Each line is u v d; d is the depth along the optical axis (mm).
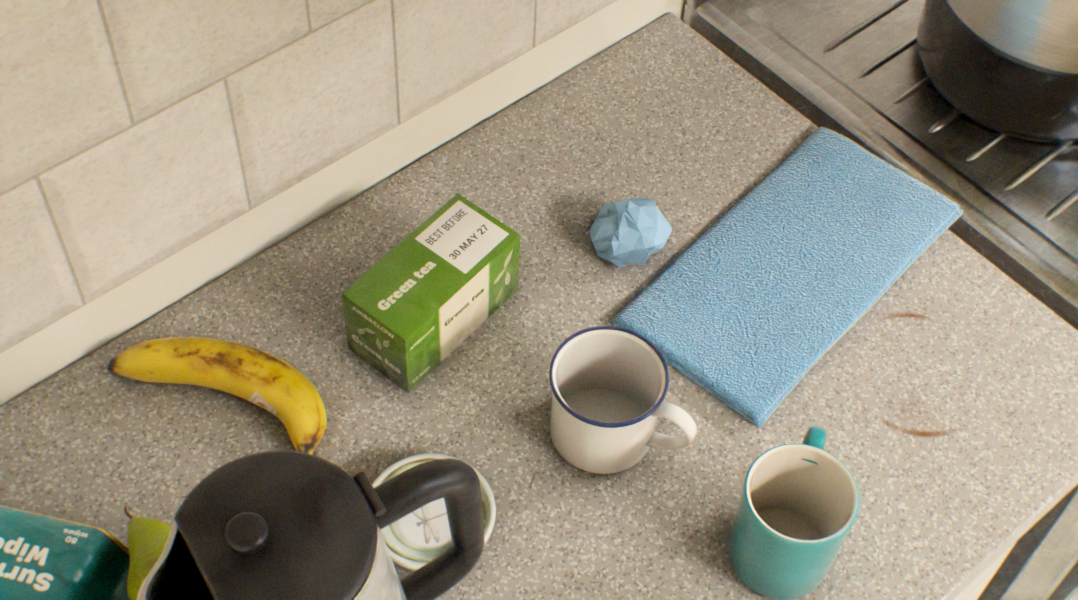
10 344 1057
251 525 785
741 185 1270
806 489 1041
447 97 1245
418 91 1197
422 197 1245
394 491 842
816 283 1197
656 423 1120
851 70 1373
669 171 1276
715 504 1080
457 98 1257
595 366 1111
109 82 955
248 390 1088
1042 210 1278
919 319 1192
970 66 1293
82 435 1090
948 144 1321
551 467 1092
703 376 1135
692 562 1051
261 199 1148
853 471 1102
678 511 1075
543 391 1133
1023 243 1246
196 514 811
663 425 1119
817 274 1202
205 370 1091
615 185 1263
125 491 1064
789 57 1370
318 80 1100
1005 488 1100
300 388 1086
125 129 993
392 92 1173
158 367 1095
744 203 1249
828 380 1151
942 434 1125
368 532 812
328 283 1186
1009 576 1828
